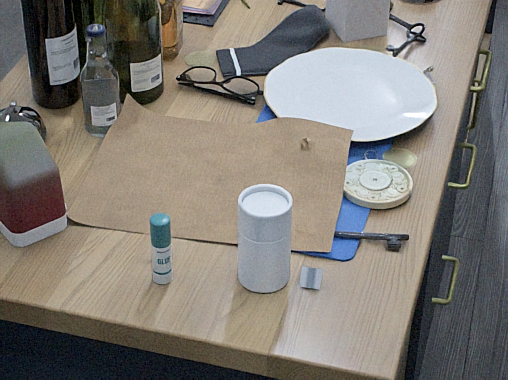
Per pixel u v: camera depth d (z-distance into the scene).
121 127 1.669
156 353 1.413
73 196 1.564
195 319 1.375
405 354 2.148
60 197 1.475
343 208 1.546
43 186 1.448
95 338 1.397
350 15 1.880
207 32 1.928
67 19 1.657
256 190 1.389
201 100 1.760
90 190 1.573
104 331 1.385
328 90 1.769
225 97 1.768
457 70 1.841
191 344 1.356
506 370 2.579
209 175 1.602
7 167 1.428
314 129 1.649
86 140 1.671
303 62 1.816
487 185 3.132
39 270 1.442
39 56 1.678
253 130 1.685
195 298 1.404
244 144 1.661
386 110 1.726
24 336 1.462
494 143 3.293
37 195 1.448
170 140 1.671
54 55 1.675
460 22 1.968
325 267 1.454
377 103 1.741
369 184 1.571
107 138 1.654
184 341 1.357
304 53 1.831
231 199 1.556
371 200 1.541
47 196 1.459
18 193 1.429
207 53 1.871
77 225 1.514
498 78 3.577
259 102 1.758
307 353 1.332
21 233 1.463
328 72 1.809
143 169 1.614
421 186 1.593
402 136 1.690
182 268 1.448
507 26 3.843
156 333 1.362
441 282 2.813
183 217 1.527
